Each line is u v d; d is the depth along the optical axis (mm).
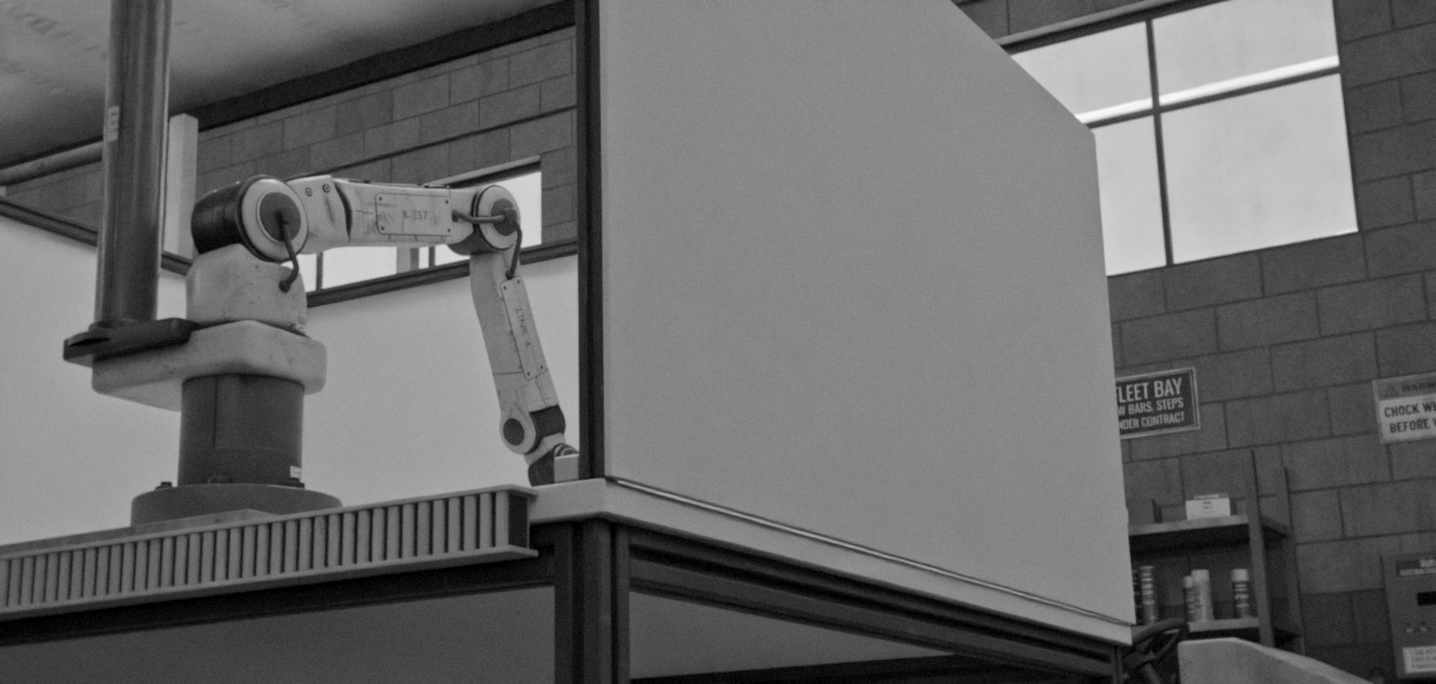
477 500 1244
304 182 1702
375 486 2721
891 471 1619
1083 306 2152
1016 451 1892
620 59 1320
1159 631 4892
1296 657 4799
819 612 1496
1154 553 7756
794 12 1585
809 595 1504
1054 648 1972
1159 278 7988
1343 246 7620
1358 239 7595
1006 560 1823
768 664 2258
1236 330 7773
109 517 2503
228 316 1606
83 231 2517
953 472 1740
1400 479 7325
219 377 1593
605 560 1238
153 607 1415
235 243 1638
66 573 1410
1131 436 7901
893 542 1600
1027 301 1988
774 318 1468
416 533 1263
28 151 11920
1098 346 2178
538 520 1251
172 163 3822
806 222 1545
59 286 2488
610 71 1305
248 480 1573
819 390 1519
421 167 10311
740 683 2325
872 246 1655
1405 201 7532
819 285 1549
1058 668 1984
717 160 1424
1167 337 7917
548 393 1949
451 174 10187
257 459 1580
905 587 1624
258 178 1656
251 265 1620
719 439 1363
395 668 2179
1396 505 7311
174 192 3802
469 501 1244
